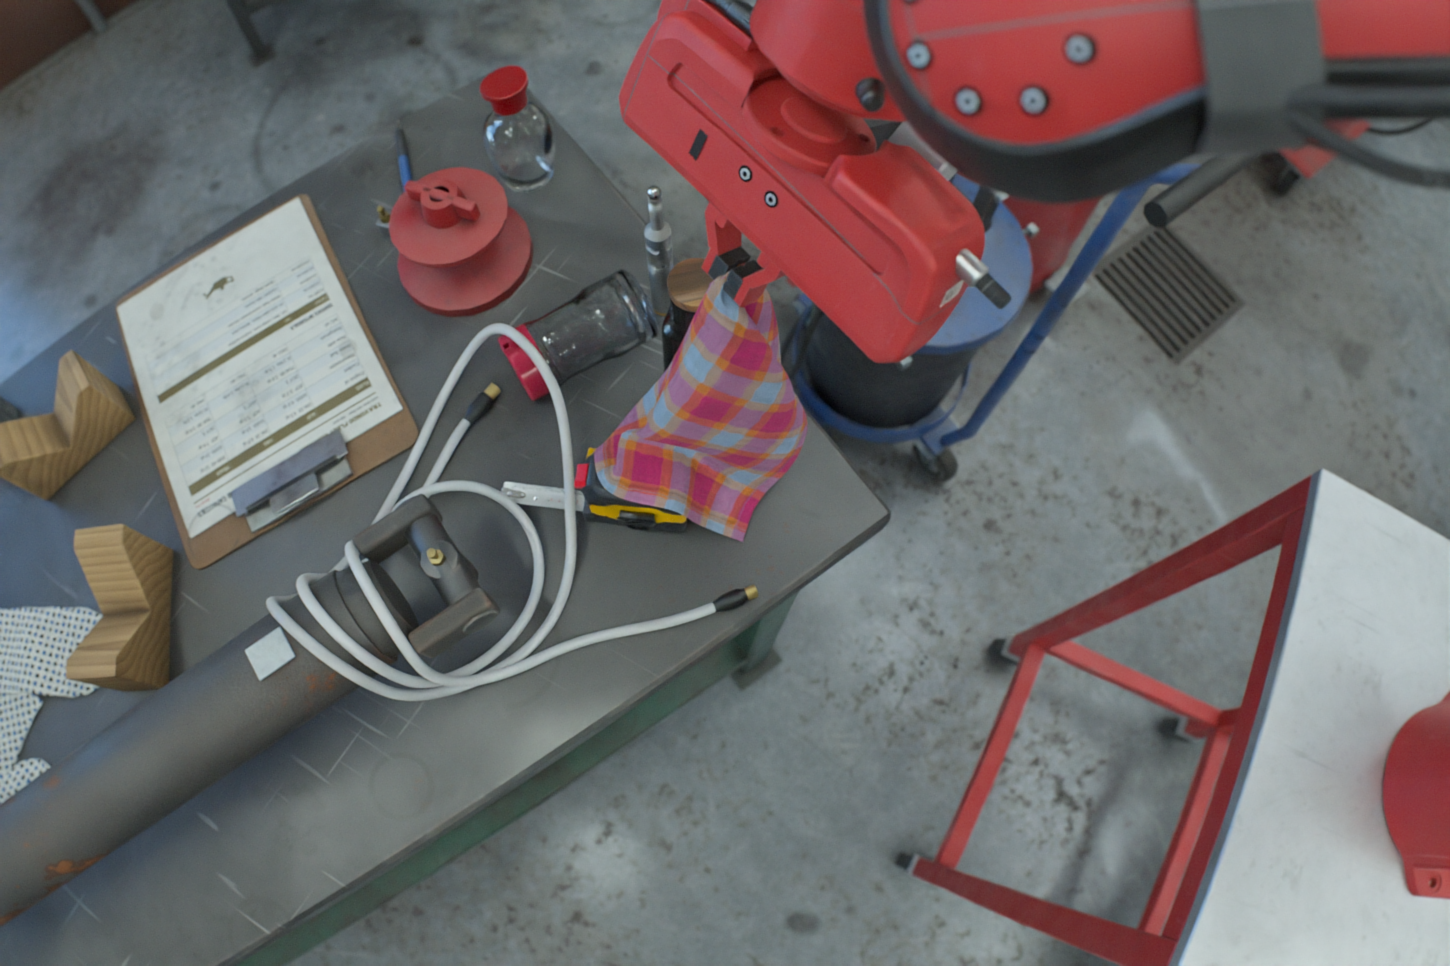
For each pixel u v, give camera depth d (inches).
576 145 31.51
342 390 27.33
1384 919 19.89
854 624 60.35
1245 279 72.39
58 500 25.83
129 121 78.37
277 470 26.11
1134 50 6.21
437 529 22.11
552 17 82.70
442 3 83.83
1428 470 65.53
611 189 30.68
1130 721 57.73
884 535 62.81
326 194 30.63
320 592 20.46
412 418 27.07
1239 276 72.48
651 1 83.69
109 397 25.56
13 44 78.59
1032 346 43.96
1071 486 64.44
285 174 74.90
